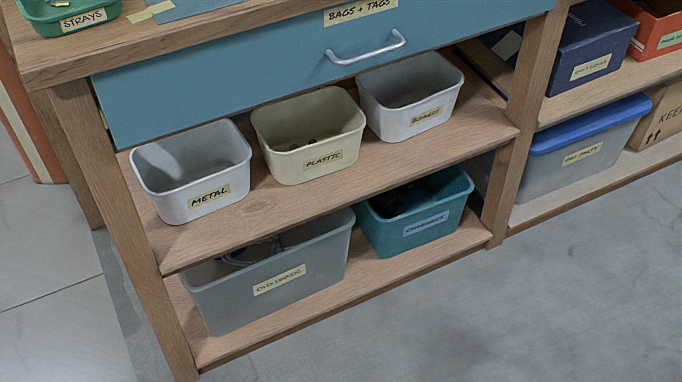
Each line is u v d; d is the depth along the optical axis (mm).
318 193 1113
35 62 684
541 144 1348
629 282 1442
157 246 1040
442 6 896
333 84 1270
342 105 1170
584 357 1321
